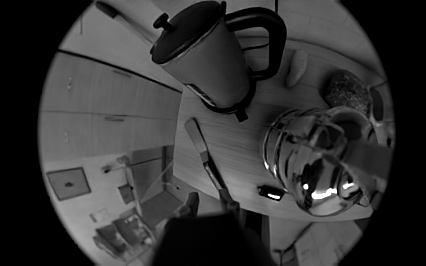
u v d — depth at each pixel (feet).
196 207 0.267
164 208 4.387
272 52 0.311
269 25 0.174
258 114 0.775
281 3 0.237
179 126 1.153
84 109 0.892
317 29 0.277
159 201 4.790
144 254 2.795
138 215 3.133
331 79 0.401
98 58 0.789
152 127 2.961
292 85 0.576
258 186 0.776
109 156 2.515
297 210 0.584
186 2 0.366
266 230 1.391
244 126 0.830
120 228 2.235
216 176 0.903
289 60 0.608
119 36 0.559
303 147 0.184
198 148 1.028
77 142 0.789
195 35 0.190
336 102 0.360
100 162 2.110
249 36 0.755
